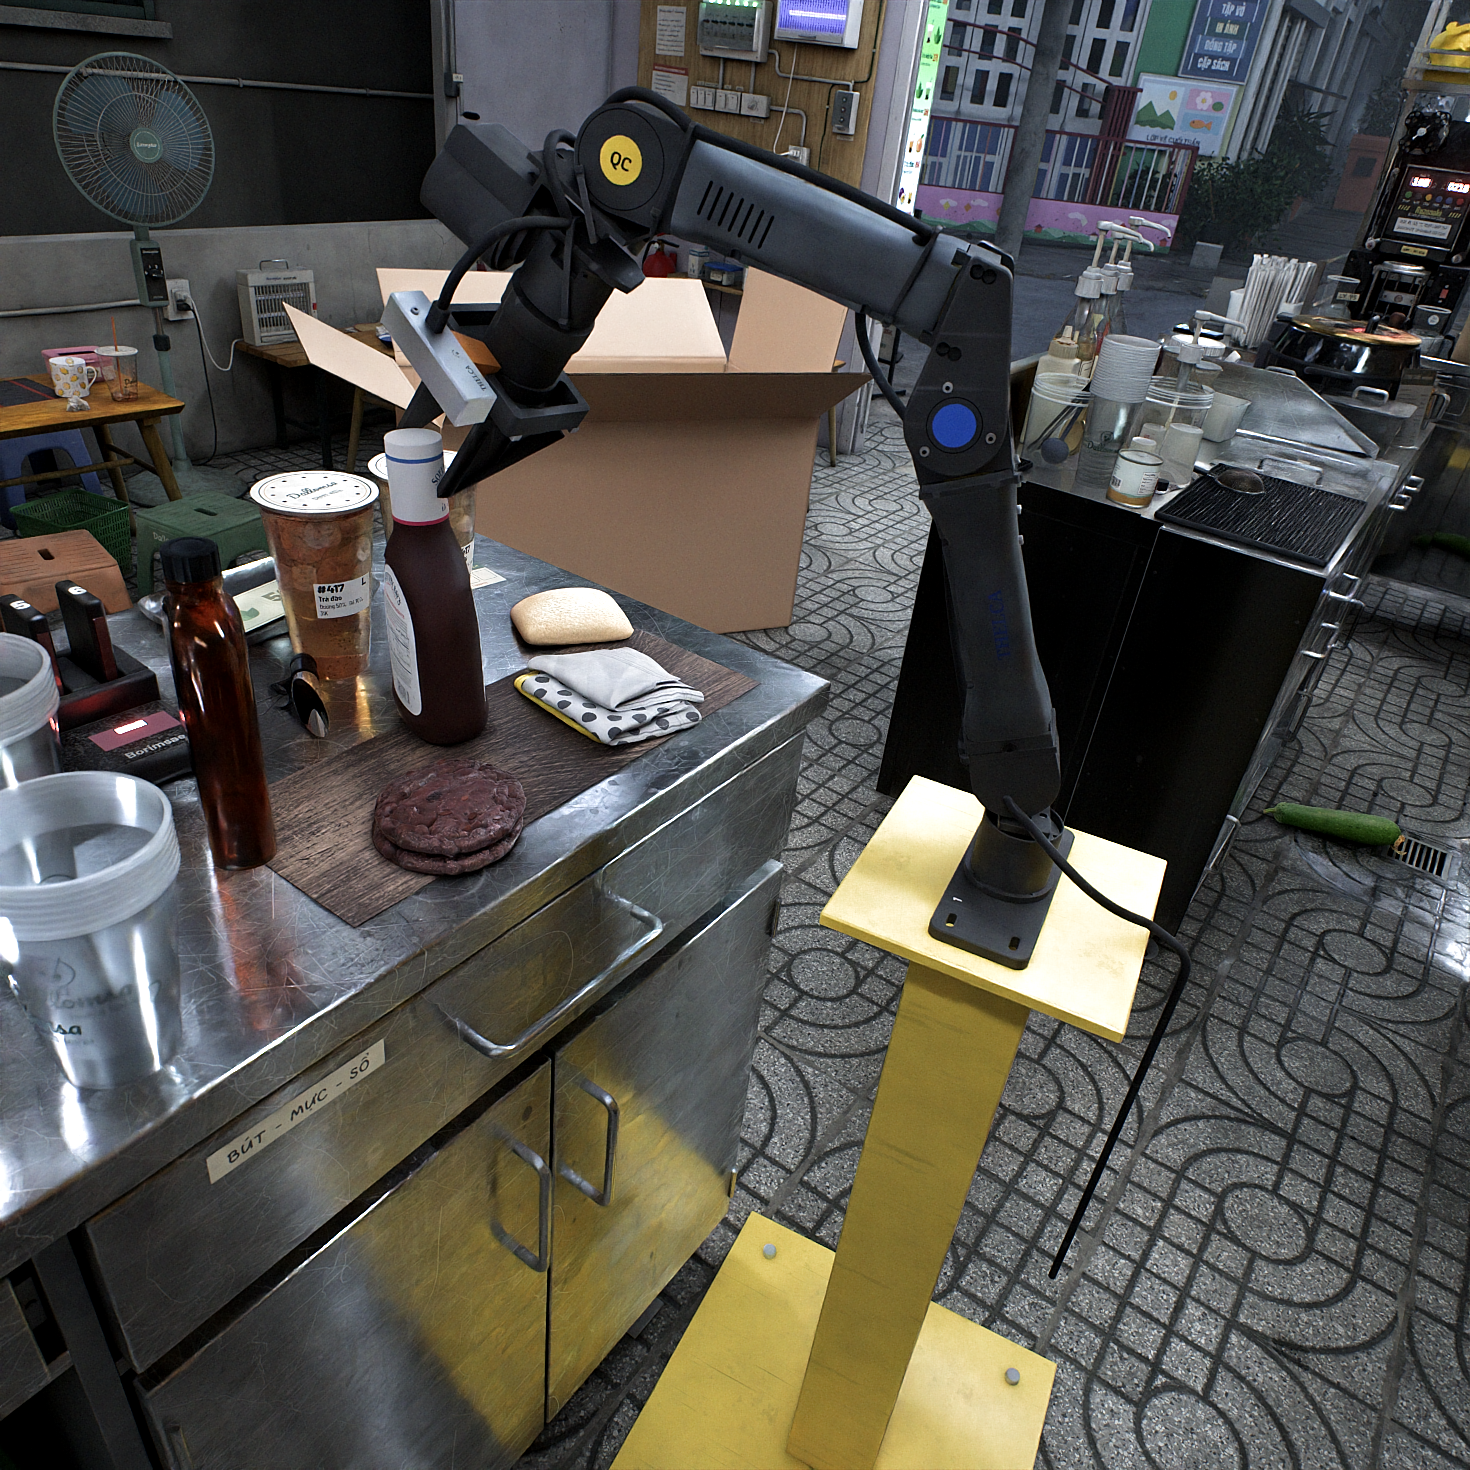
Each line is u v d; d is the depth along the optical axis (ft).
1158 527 5.944
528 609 3.410
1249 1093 6.171
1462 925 7.725
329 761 2.754
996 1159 5.606
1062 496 6.186
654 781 2.841
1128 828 6.657
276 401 13.112
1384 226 10.991
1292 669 5.972
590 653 3.248
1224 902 7.659
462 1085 2.585
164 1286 2.016
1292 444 7.561
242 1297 2.277
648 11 14.862
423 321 2.260
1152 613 6.063
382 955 2.211
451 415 2.264
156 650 3.137
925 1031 2.976
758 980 3.935
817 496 14.070
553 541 9.165
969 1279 5.024
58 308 10.972
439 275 10.261
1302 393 7.408
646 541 9.536
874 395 18.603
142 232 10.592
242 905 2.290
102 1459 2.276
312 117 15.369
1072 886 2.873
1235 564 5.709
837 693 9.648
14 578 7.887
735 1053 4.033
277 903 2.306
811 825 7.917
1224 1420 4.601
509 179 2.164
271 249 12.576
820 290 2.167
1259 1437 4.557
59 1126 1.804
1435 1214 5.605
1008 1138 5.727
